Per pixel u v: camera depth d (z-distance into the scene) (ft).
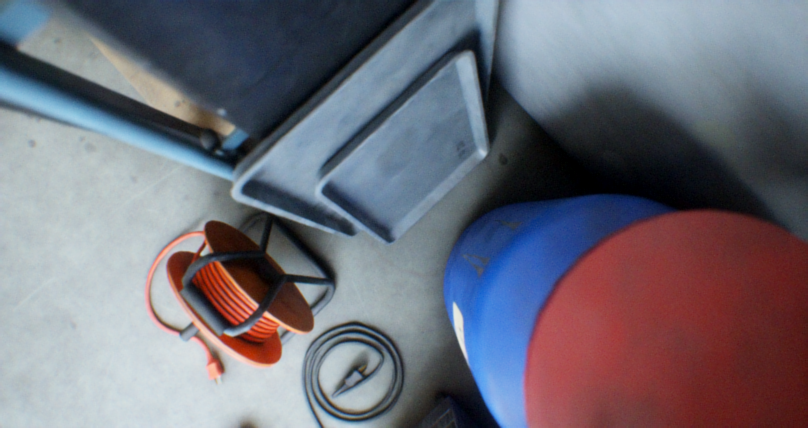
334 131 2.223
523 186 3.755
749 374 1.453
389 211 3.420
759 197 2.200
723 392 1.450
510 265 2.082
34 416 3.693
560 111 3.265
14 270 3.737
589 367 1.458
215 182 3.761
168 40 1.081
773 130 1.822
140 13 0.972
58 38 3.808
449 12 2.131
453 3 2.092
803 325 1.461
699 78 1.937
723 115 1.985
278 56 1.443
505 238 2.235
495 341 2.058
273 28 1.322
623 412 1.451
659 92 2.220
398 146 2.801
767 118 1.801
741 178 2.203
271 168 2.056
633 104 2.472
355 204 2.967
